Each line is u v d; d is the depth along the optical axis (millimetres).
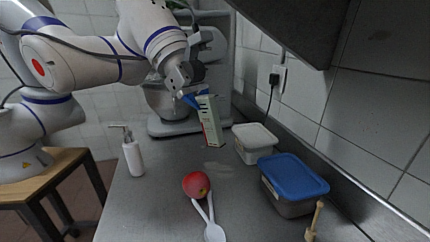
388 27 366
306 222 472
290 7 394
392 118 375
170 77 412
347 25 434
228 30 1126
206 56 768
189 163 678
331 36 446
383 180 407
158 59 401
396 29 356
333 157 514
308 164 590
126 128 550
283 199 471
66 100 909
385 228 408
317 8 409
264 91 814
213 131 433
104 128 2064
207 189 509
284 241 432
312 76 544
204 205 518
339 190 495
